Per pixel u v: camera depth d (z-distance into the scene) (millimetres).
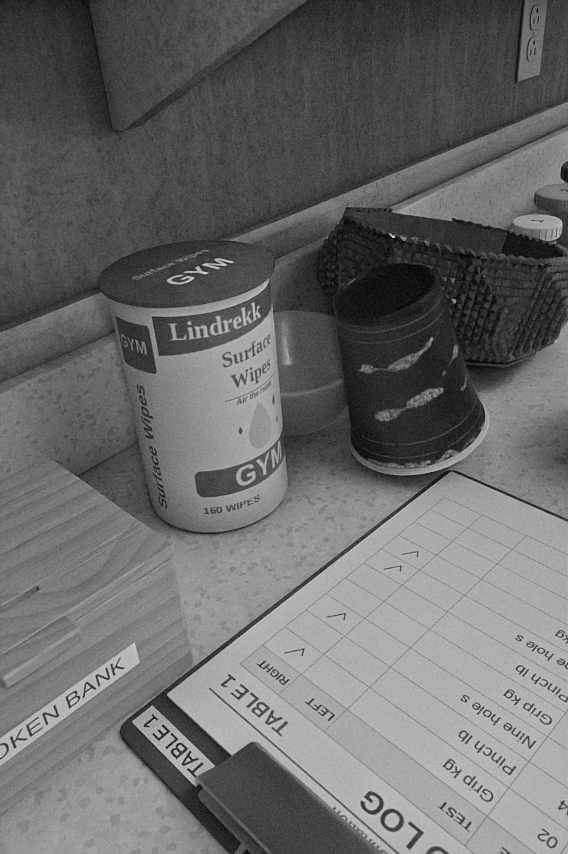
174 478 523
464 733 386
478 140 1013
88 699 388
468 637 439
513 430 633
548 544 502
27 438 570
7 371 579
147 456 532
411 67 868
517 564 488
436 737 385
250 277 468
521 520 525
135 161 619
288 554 520
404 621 453
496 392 689
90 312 621
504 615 452
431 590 473
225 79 665
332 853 333
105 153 596
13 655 338
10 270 564
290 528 544
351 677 421
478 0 930
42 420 575
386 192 892
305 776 372
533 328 658
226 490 524
